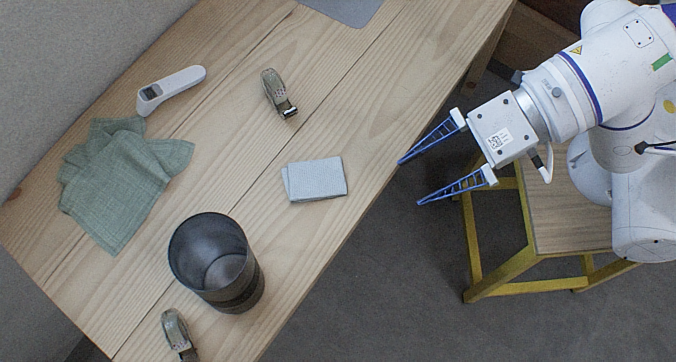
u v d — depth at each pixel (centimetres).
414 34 101.1
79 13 76.5
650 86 53.1
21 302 101.2
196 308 76.3
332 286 159.9
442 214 172.0
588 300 160.4
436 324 155.9
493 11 105.1
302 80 95.1
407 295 159.6
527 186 108.8
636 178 83.9
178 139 88.5
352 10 102.9
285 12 102.1
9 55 67.7
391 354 151.4
